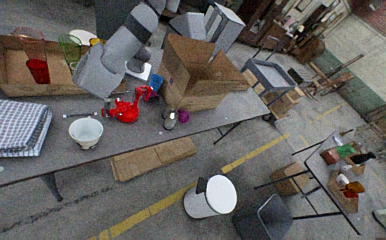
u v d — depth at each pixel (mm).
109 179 1188
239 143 2154
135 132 701
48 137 536
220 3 3063
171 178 1423
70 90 637
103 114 630
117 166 1241
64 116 593
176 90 781
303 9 5583
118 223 1070
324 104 5622
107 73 390
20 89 539
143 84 887
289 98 2516
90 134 592
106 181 1171
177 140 1645
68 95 649
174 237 1182
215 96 912
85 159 552
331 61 8401
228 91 927
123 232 1057
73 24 1898
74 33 793
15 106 482
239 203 1621
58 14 1871
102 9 1425
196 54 938
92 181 1131
